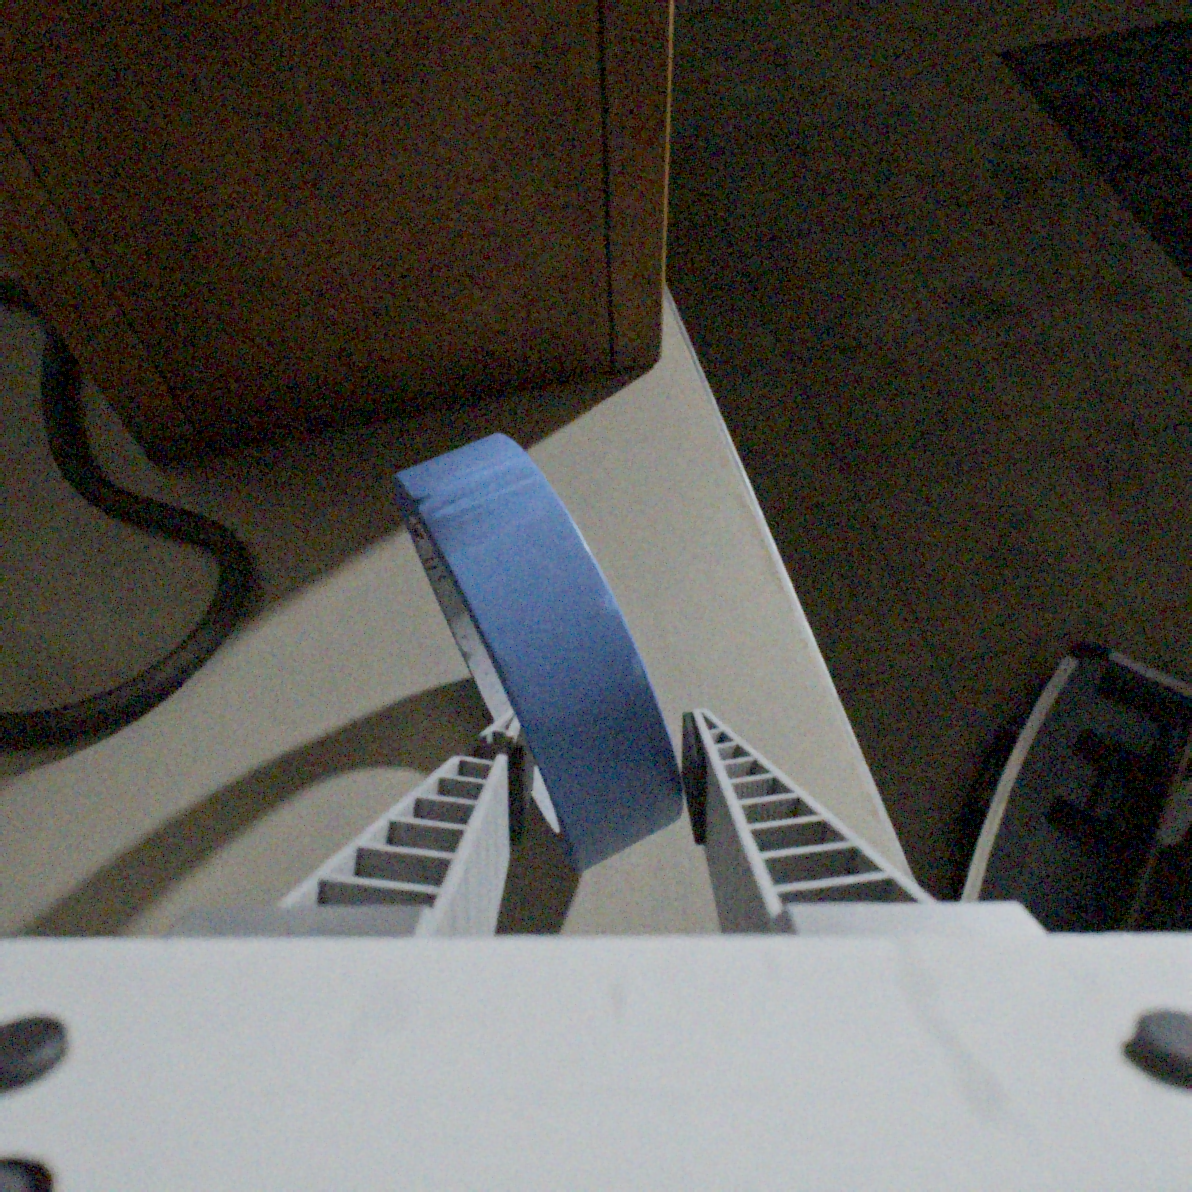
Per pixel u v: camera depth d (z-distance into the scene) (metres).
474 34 0.210
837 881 0.108
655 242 0.272
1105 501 1.445
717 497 0.287
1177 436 1.510
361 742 0.247
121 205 0.222
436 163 0.233
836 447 1.507
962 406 1.549
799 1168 0.051
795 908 0.092
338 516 0.285
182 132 0.211
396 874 0.117
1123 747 1.173
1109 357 1.602
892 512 1.439
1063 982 0.069
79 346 0.252
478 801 0.136
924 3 2.194
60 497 0.290
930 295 1.686
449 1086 0.058
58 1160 0.052
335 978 0.069
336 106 0.215
